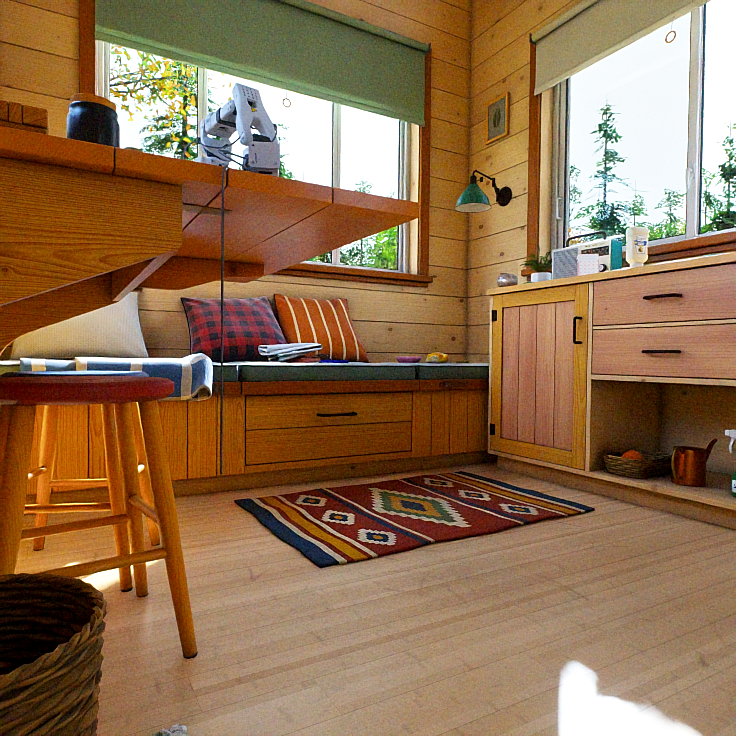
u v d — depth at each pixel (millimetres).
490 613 1056
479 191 2523
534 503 1848
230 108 1034
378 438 2229
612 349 1894
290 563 1299
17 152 633
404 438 2292
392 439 2263
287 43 2611
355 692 802
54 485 1348
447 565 1298
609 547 1436
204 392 1805
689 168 2161
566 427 2074
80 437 1698
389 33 2852
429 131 3046
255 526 1578
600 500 1916
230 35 2478
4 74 2093
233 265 1348
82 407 1699
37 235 666
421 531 1537
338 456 2142
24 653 574
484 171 3098
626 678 845
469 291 3211
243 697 787
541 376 2182
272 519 1623
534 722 740
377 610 1063
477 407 2483
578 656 906
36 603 576
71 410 1684
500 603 1100
